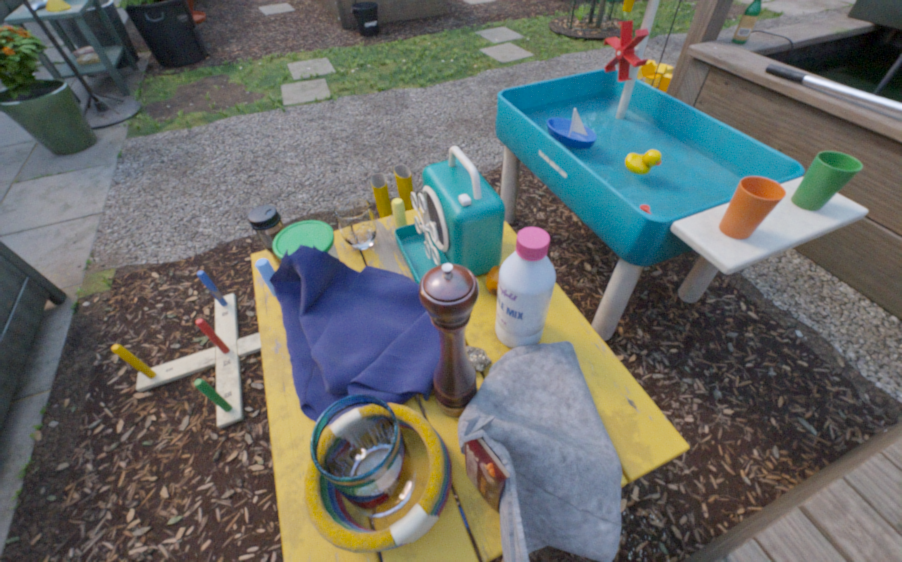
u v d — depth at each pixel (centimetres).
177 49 273.6
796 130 131.1
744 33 150.4
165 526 87.7
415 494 44.2
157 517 88.9
